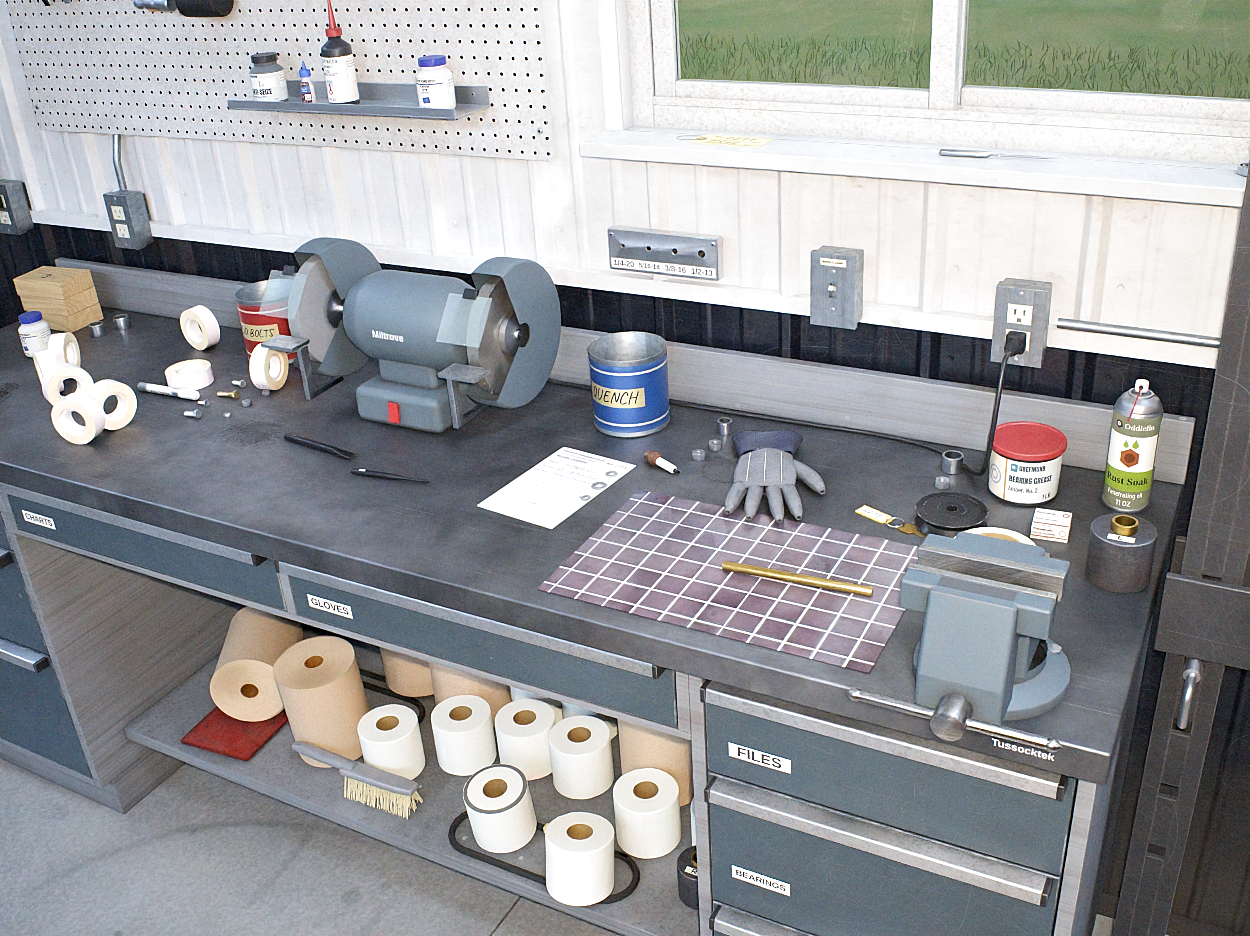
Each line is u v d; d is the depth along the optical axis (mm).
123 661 2503
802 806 1554
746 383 2030
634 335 2045
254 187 2417
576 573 1643
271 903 2336
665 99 1929
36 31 2472
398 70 2086
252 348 2362
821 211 1875
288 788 2338
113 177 2611
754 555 1655
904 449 1901
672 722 1607
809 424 1989
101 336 2587
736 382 2039
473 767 2335
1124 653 1416
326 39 2130
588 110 1990
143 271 2642
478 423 2081
